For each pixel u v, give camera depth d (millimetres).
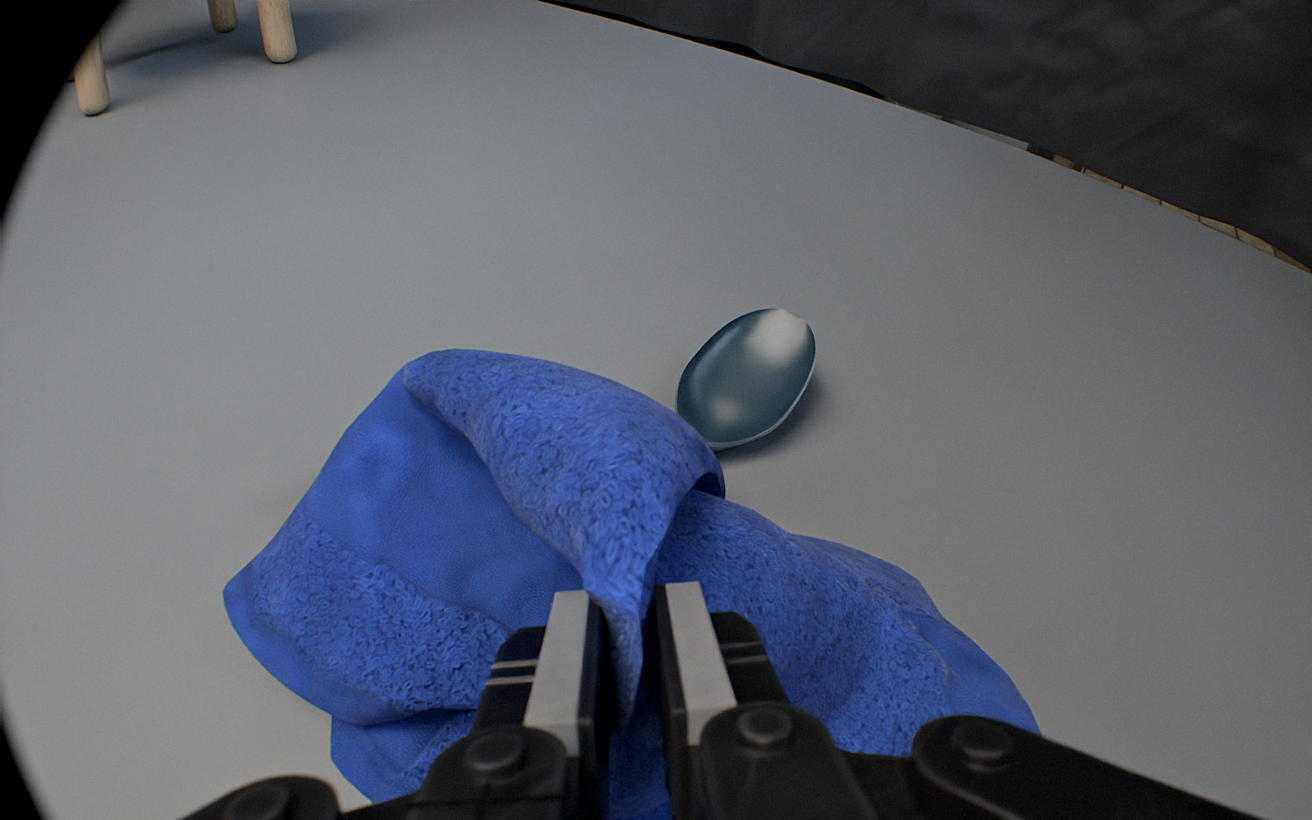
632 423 109
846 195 389
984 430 251
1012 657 181
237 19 518
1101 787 51
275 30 413
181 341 218
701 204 350
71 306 223
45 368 199
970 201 416
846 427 239
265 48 422
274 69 425
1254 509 245
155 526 166
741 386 231
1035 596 198
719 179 376
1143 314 346
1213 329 351
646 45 569
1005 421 257
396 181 321
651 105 452
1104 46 469
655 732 96
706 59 562
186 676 141
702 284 293
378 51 472
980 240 375
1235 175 470
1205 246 447
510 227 303
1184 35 428
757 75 548
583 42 550
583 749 65
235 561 164
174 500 173
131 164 307
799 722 62
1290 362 343
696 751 66
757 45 605
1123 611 199
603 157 375
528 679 80
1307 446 285
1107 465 248
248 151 328
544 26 575
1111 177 512
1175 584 210
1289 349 355
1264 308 390
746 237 331
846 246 341
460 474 146
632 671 88
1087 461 248
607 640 96
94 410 190
